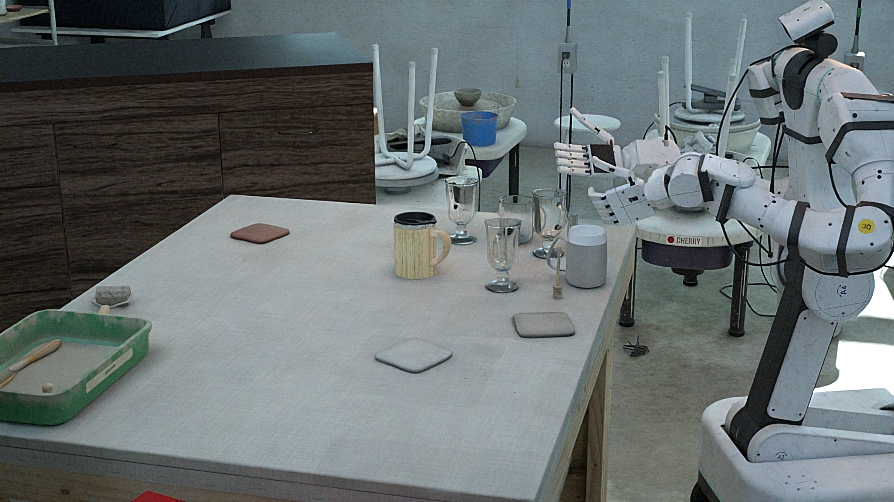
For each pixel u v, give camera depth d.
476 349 2.285
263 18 7.446
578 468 3.163
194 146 3.845
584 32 7.000
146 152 3.811
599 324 2.402
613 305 2.625
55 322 2.319
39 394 1.972
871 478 2.805
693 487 3.272
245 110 3.853
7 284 3.821
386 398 2.091
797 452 2.888
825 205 2.720
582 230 2.613
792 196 2.818
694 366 4.316
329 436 1.962
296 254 2.797
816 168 2.711
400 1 7.206
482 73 7.220
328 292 2.568
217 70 3.794
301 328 2.384
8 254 3.794
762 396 2.916
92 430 1.985
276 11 7.412
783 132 2.800
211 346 2.304
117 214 3.846
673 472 3.611
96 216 3.830
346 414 2.035
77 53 4.091
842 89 2.515
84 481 1.966
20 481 1.998
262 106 3.863
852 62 4.841
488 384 2.142
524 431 1.975
